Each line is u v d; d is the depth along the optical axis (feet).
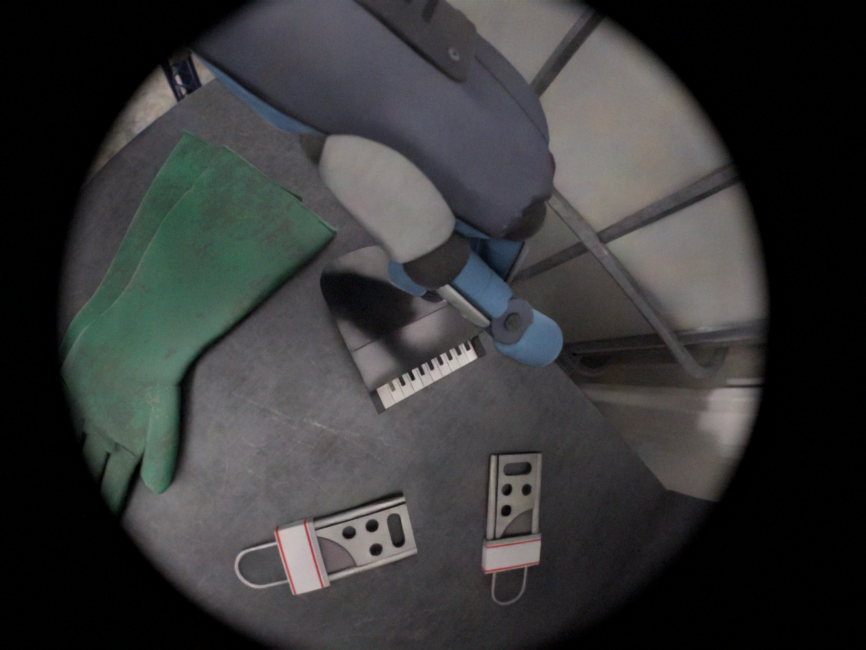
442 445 0.786
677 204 0.789
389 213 0.218
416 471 0.762
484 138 0.198
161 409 0.605
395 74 0.169
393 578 0.711
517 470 0.823
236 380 0.697
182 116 0.743
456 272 0.257
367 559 0.687
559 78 0.846
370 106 0.175
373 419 0.756
